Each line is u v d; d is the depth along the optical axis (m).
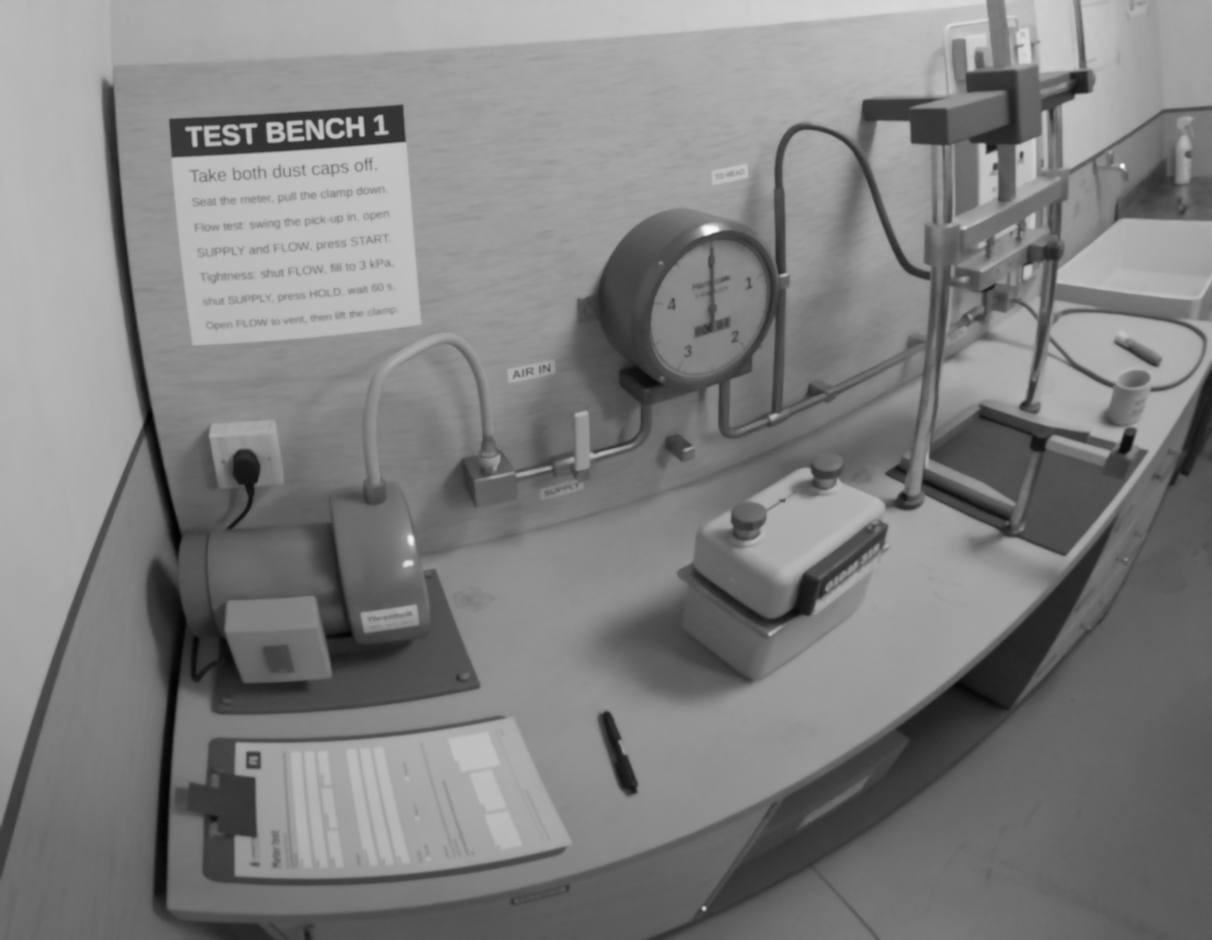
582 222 0.867
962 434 0.728
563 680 0.471
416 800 0.292
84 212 0.649
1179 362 0.541
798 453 0.852
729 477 0.837
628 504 0.820
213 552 0.549
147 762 0.293
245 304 0.757
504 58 0.873
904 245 0.995
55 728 0.211
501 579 0.679
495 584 0.669
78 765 0.198
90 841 0.124
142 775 0.266
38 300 0.485
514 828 0.244
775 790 0.218
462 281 0.821
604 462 0.825
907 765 0.352
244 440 0.697
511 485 0.730
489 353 0.814
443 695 0.461
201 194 0.765
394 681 0.480
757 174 0.938
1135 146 1.392
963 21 1.099
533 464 0.803
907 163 1.017
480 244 0.833
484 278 0.827
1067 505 0.428
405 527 0.573
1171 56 1.467
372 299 0.792
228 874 0.156
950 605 0.384
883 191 0.995
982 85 0.744
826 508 0.505
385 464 0.762
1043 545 0.385
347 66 0.827
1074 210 1.250
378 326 0.789
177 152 0.766
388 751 0.368
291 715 0.420
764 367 0.901
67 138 0.624
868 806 0.292
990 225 0.673
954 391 0.870
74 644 0.317
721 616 0.464
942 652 0.313
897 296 0.980
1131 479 0.382
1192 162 1.319
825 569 0.415
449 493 0.772
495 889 0.159
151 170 0.756
